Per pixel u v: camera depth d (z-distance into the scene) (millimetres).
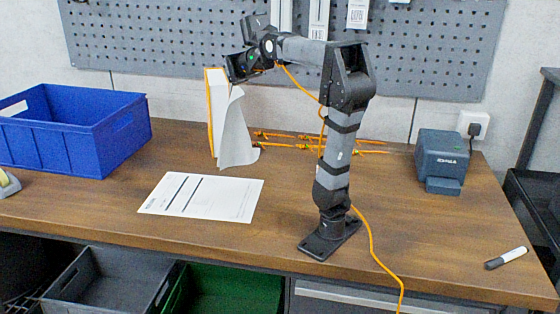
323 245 944
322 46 802
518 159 1408
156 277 1734
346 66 822
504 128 1389
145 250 1056
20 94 1338
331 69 773
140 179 1199
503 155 1432
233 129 1246
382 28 1298
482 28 1244
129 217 1035
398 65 1341
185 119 1608
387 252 944
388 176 1254
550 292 848
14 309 1775
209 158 1325
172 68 1497
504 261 909
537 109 1312
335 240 954
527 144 1369
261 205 1098
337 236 956
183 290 1621
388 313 996
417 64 1328
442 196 1162
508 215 1088
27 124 1150
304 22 1335
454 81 1331
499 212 1099
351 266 900
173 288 1525
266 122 1547
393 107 1428
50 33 1548
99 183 1173
